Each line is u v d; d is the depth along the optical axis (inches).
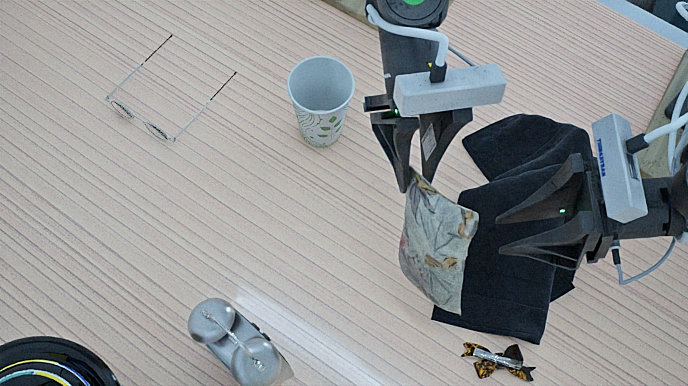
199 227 35.63
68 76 38.97
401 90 23.23
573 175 26.56
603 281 35.10
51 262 34.64
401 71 26.55
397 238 35.71
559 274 34.73
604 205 25.90
